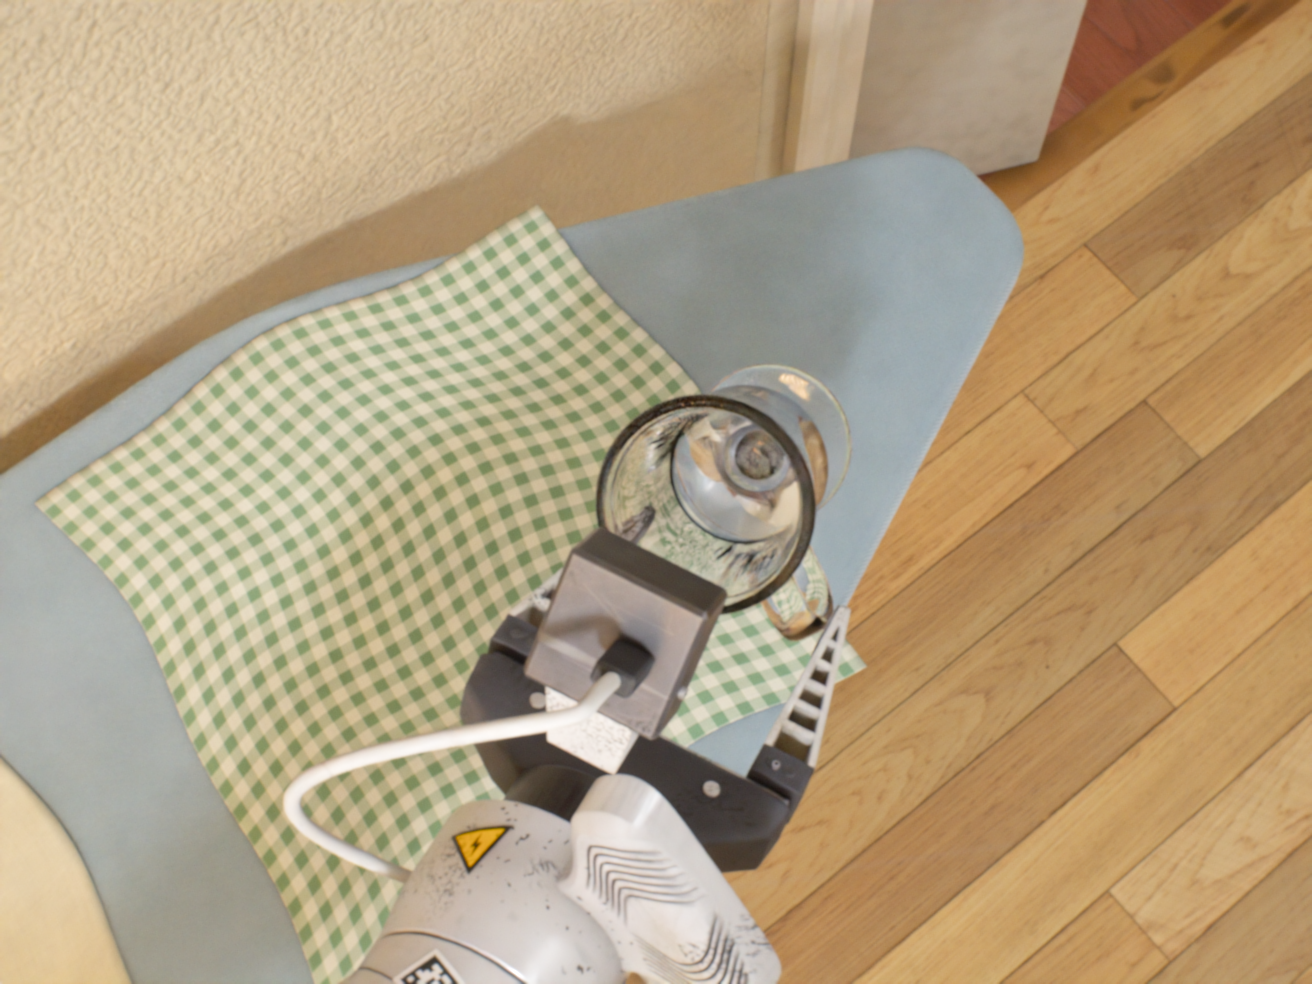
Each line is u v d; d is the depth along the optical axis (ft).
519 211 4.270
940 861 6.000
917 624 6.302
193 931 3.049
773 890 5.966
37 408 3.614
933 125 6.554
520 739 2.176
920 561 6.387
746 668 3.218
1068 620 6.308
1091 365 6.670
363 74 3.506
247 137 3.419
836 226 3.549
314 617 3.252
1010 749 6.140
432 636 3.240
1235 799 6.078
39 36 2.888
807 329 3.466
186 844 3.103
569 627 1.812
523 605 2.308
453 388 3.418
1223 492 6.485
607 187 4.457
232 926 3.052
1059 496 6.478
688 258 3.522
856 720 6.177
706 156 4.671
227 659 3.222
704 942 1.932
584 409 3.402
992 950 5.893
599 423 3.392
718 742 3.172
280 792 3.134
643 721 1.815
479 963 1.912
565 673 1.826
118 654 3.227
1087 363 6.673
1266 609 6.323
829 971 5.869
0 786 3.135
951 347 3.453
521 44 3.774
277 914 3.060
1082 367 6.666
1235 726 6.168
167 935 3.046
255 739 3.169
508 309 3.478
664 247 3.531
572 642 1.815
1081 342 6.703
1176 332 6.720
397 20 3.451
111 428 3.389
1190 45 7.176
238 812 3.121
